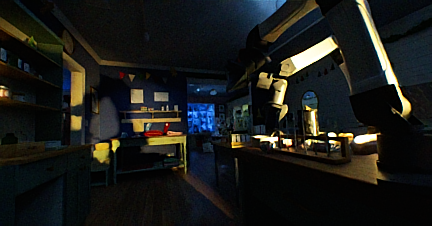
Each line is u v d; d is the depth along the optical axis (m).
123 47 3.065
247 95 6.328
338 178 0.285
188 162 4.124
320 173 0.317
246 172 0.676
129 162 3.667
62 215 1.303
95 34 2.620
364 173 0.285
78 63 2.650
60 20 2.166
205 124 7.950
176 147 4.059
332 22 0.330
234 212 1.806
